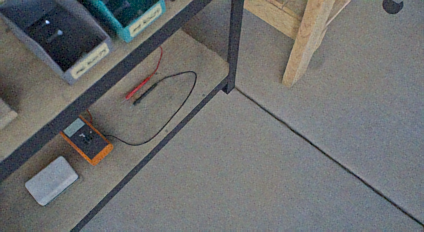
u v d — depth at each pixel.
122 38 0.678
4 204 0.973
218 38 1.366
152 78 1.147
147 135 1.060
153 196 1.101
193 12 0.754
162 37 0.720
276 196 1.098
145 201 1.094
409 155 1.154
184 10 0.723
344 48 1.341
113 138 1.056
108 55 0.665
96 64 0.655
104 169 1.015
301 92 1.259
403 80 1.278
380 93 1.255
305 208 1.082
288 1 1.145
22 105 0.620
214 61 1.175
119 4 0.714
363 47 1.343
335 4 1.138
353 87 1.267
